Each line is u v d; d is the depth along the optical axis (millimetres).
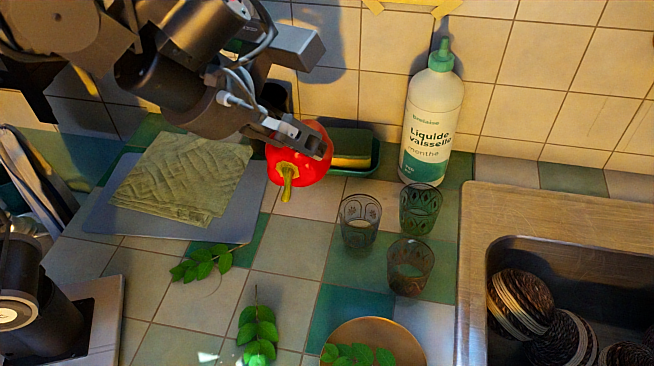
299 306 610
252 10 673
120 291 617
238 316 602
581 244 660
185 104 384
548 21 603
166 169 772
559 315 676
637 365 621
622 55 615
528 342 681
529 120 719
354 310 604
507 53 646
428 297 613
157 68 348
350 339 571
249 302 615
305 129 438
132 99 886
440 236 678
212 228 694
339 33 678
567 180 743
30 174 672
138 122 930
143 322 600
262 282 635
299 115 810
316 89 761
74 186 1152
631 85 642
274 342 578
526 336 632
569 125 710
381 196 731
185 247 676
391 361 539
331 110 787
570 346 645
